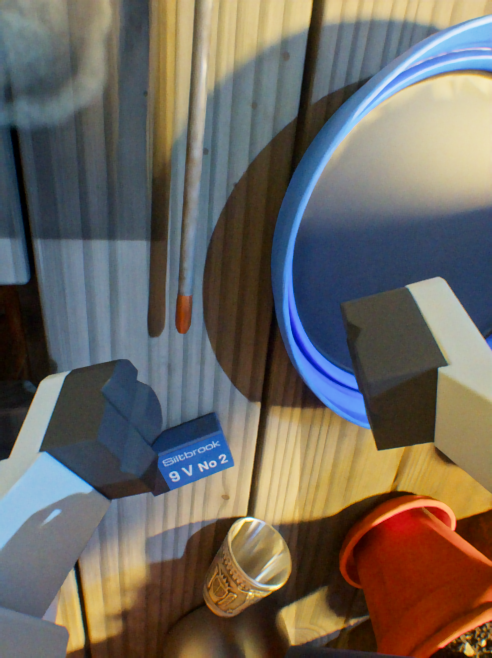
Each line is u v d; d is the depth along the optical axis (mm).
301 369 172
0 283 160
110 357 186
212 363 201
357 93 135
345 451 255
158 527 244
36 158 144
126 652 294
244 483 245
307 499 267
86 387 63
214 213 169
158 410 76
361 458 262
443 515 300
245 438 229
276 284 158
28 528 55
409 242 191
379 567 259
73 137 144
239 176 165
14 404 189
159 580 266
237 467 237
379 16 151
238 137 158
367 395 52
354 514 288
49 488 57
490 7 160
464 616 206
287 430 234
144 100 144
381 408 52
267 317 197
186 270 158
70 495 61
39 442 58
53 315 171
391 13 152
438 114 169
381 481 279
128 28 134
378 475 275
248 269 184
